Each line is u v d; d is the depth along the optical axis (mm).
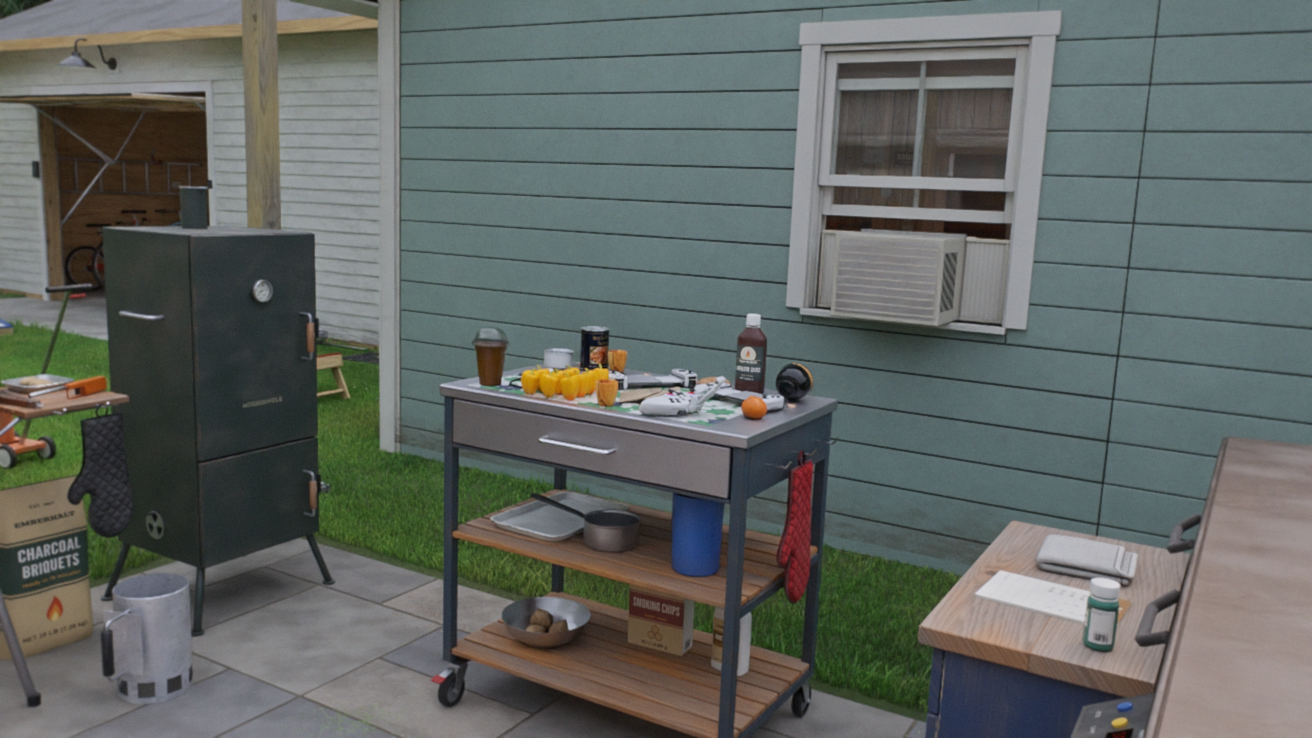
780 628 3412
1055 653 1517
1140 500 3640
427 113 5098
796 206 4147
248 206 3851
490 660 2784
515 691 2960
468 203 5036
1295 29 3237
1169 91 3436
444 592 2825
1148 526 3637
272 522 3448
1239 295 3406
